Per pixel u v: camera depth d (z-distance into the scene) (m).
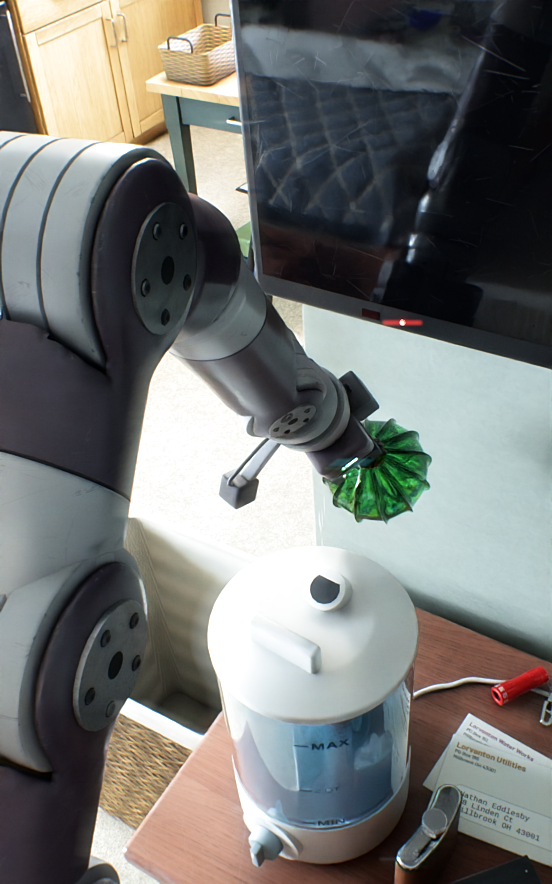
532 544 0.996
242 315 0.462
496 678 1.041
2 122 3.437
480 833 0.901
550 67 0.573
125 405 0.347
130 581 0.368
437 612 1.166
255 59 0.685
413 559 1.125
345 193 0.715
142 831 0.929
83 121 3.777
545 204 0.632
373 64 0.636
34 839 0.352
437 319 0.743
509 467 0.944
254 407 0.567
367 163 0.688
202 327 0.425
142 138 4.247
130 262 0.323
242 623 0.764
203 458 2.536
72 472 0.336
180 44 2.769
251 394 0.545
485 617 1.120
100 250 0.311
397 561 1.145
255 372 0.519
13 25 3.356
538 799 0.924
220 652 0.750
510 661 1.057
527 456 0.922
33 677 0.326
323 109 0.680
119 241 0.316
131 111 4.006
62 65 3.581
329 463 0.699
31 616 0.325
